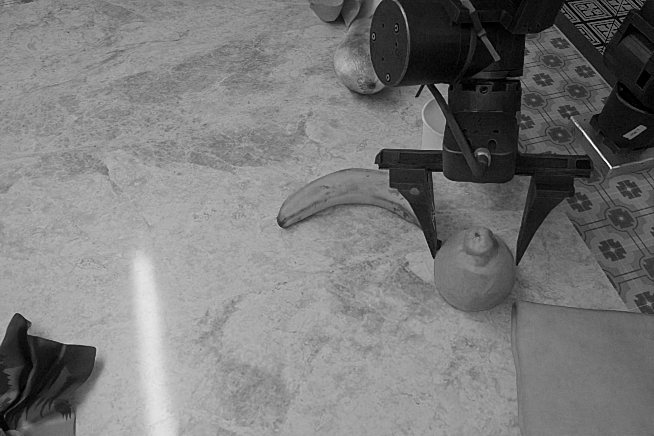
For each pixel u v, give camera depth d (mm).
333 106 635
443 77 384
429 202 460
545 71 673
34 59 702
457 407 425
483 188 558
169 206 550
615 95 537
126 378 443
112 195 560
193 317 476
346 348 457
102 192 563
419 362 448
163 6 769
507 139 344
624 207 544
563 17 749
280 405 429
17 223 540
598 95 646
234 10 758
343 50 616
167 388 438
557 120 621
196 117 628
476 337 460
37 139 612
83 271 505
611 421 401
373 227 531
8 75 684
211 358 453
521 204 545
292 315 476
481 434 412
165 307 482
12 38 733
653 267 501
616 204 546
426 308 478
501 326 466
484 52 379
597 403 409
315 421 421
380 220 536
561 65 680
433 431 414
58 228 536
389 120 620
